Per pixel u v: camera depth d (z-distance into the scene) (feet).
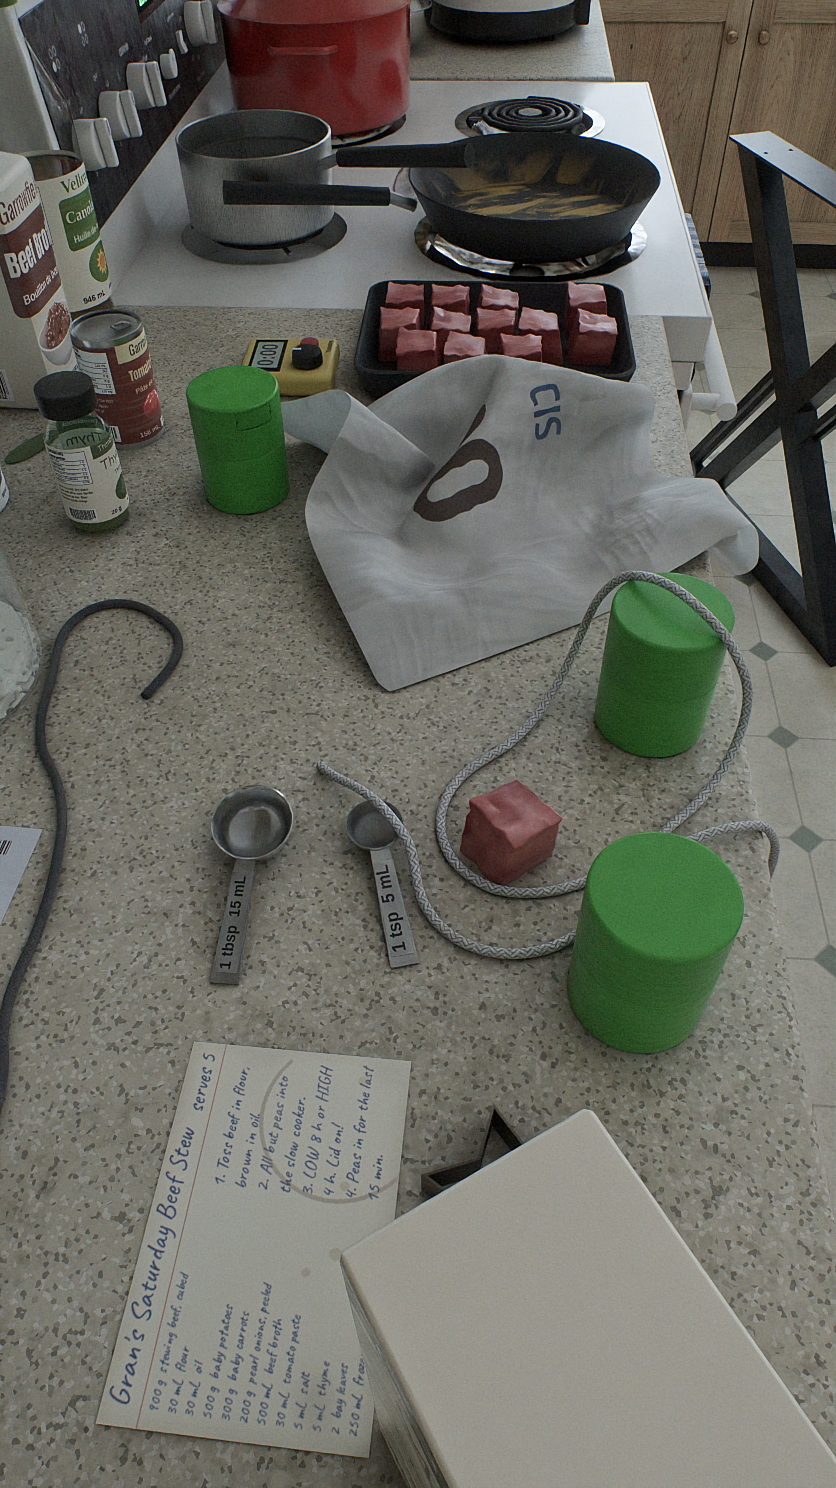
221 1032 1.522
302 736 1.927
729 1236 1.315
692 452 7.365
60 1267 1.304
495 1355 0.613
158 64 3.684
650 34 8.696
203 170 3.262
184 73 3.956
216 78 4.371
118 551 2.326
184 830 1.781
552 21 5.042
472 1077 1.468
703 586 1.774
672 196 3.769
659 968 1.297
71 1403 1.202
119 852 1.751
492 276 3.308
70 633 2.138
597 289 2.912
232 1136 1.413
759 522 7.353
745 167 6.003
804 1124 1.412
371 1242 0.658
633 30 8.684
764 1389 0.598
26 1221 1.343
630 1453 0.578
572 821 1.779
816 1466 0.572
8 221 2.406
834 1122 4.406
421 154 3.103
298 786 1.844
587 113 4.427
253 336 3.029
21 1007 1.555
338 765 1.876
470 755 1.887
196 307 3.168
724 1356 0.610
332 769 1.843
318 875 1.711
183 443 2.633
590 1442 0.582
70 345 2.775
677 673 1.706
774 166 5.658
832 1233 1.317
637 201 3.464
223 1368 1.222
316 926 1.644
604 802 1.806
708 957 1.289
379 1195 1.356
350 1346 1.236
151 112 3.614
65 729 1.950
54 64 2.882
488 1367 0.609
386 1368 0.686
